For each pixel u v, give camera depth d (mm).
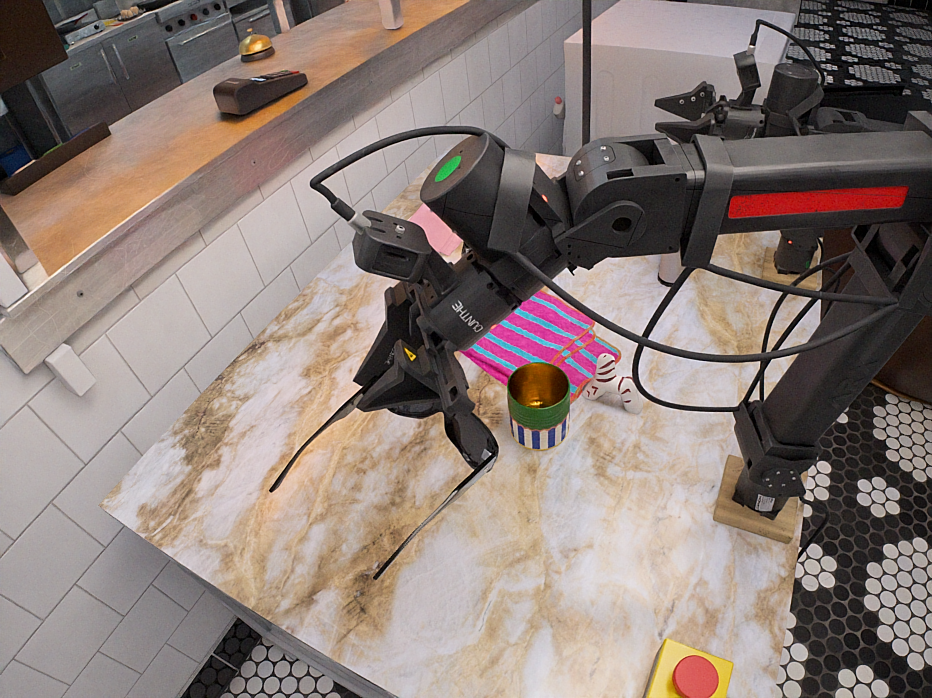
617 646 554
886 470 1423
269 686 1269
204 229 929
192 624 1130
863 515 1347
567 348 849
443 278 407
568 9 2130
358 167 1254
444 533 675
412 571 646
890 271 394
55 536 802
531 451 742
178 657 1111
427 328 399
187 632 1121
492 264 381
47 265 695
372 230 362
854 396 458
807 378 472
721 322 859
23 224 811
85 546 856
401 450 772
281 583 654
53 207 835
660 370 809
